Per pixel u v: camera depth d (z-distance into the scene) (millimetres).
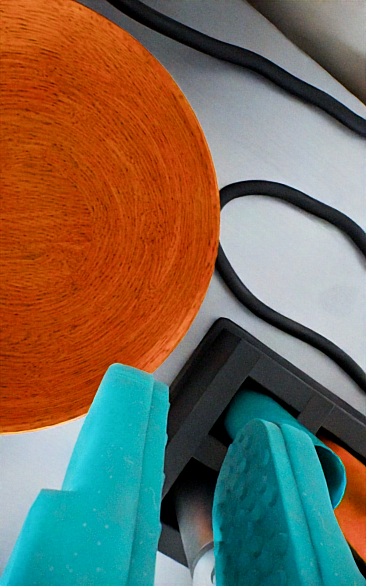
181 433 159
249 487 81
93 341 156
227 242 187
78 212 169
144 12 155
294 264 192
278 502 70
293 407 165
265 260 190
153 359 132
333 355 192
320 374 198
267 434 83
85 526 51
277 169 188
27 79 147
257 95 184
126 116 149
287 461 78
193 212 143
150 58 125
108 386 76
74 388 141
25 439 179
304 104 188
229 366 160
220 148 184
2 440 178
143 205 161
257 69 179
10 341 157
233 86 183
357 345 200
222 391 160
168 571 193
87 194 168
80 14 122
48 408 134
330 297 196
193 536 133
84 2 171
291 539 63
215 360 169
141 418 71
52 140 161
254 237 189
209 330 186
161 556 192
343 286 197
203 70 180
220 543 83
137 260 163
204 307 187
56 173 166
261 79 184
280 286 192
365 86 208
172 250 153
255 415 144
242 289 183
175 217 152
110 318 160
